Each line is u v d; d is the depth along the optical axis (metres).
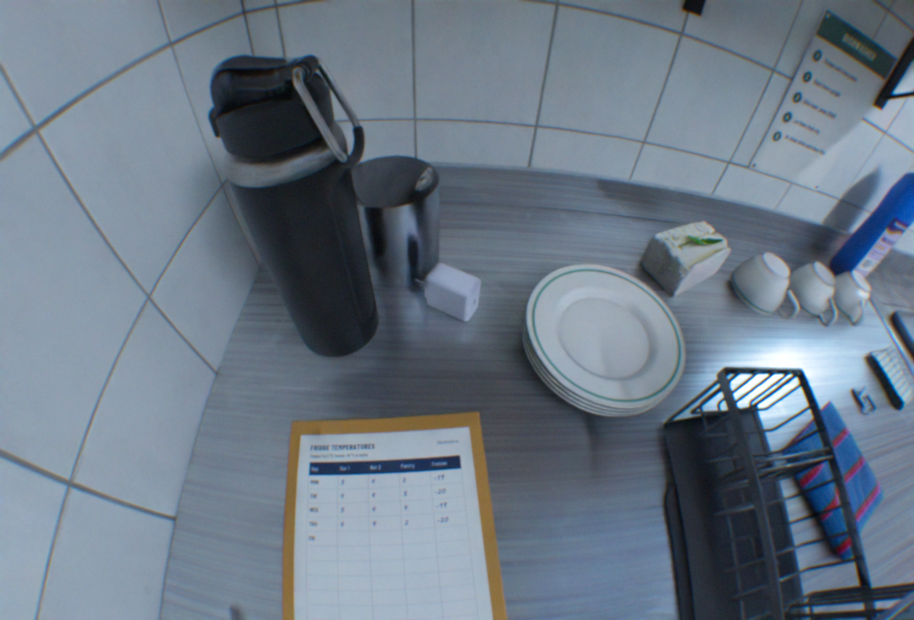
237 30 0.278
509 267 0.429
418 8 0.299
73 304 0.155
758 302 0.403
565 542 0.256
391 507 0.263
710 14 0.270
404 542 0.248
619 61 0.337
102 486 0.169
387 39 0.326
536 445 0.304
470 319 0.381
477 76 0.365
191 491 0.256
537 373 0.347
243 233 0.376
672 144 0.417
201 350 0.305
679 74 0.337
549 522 0.265
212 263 0.318
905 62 0.218
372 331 0.335
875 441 0.294
